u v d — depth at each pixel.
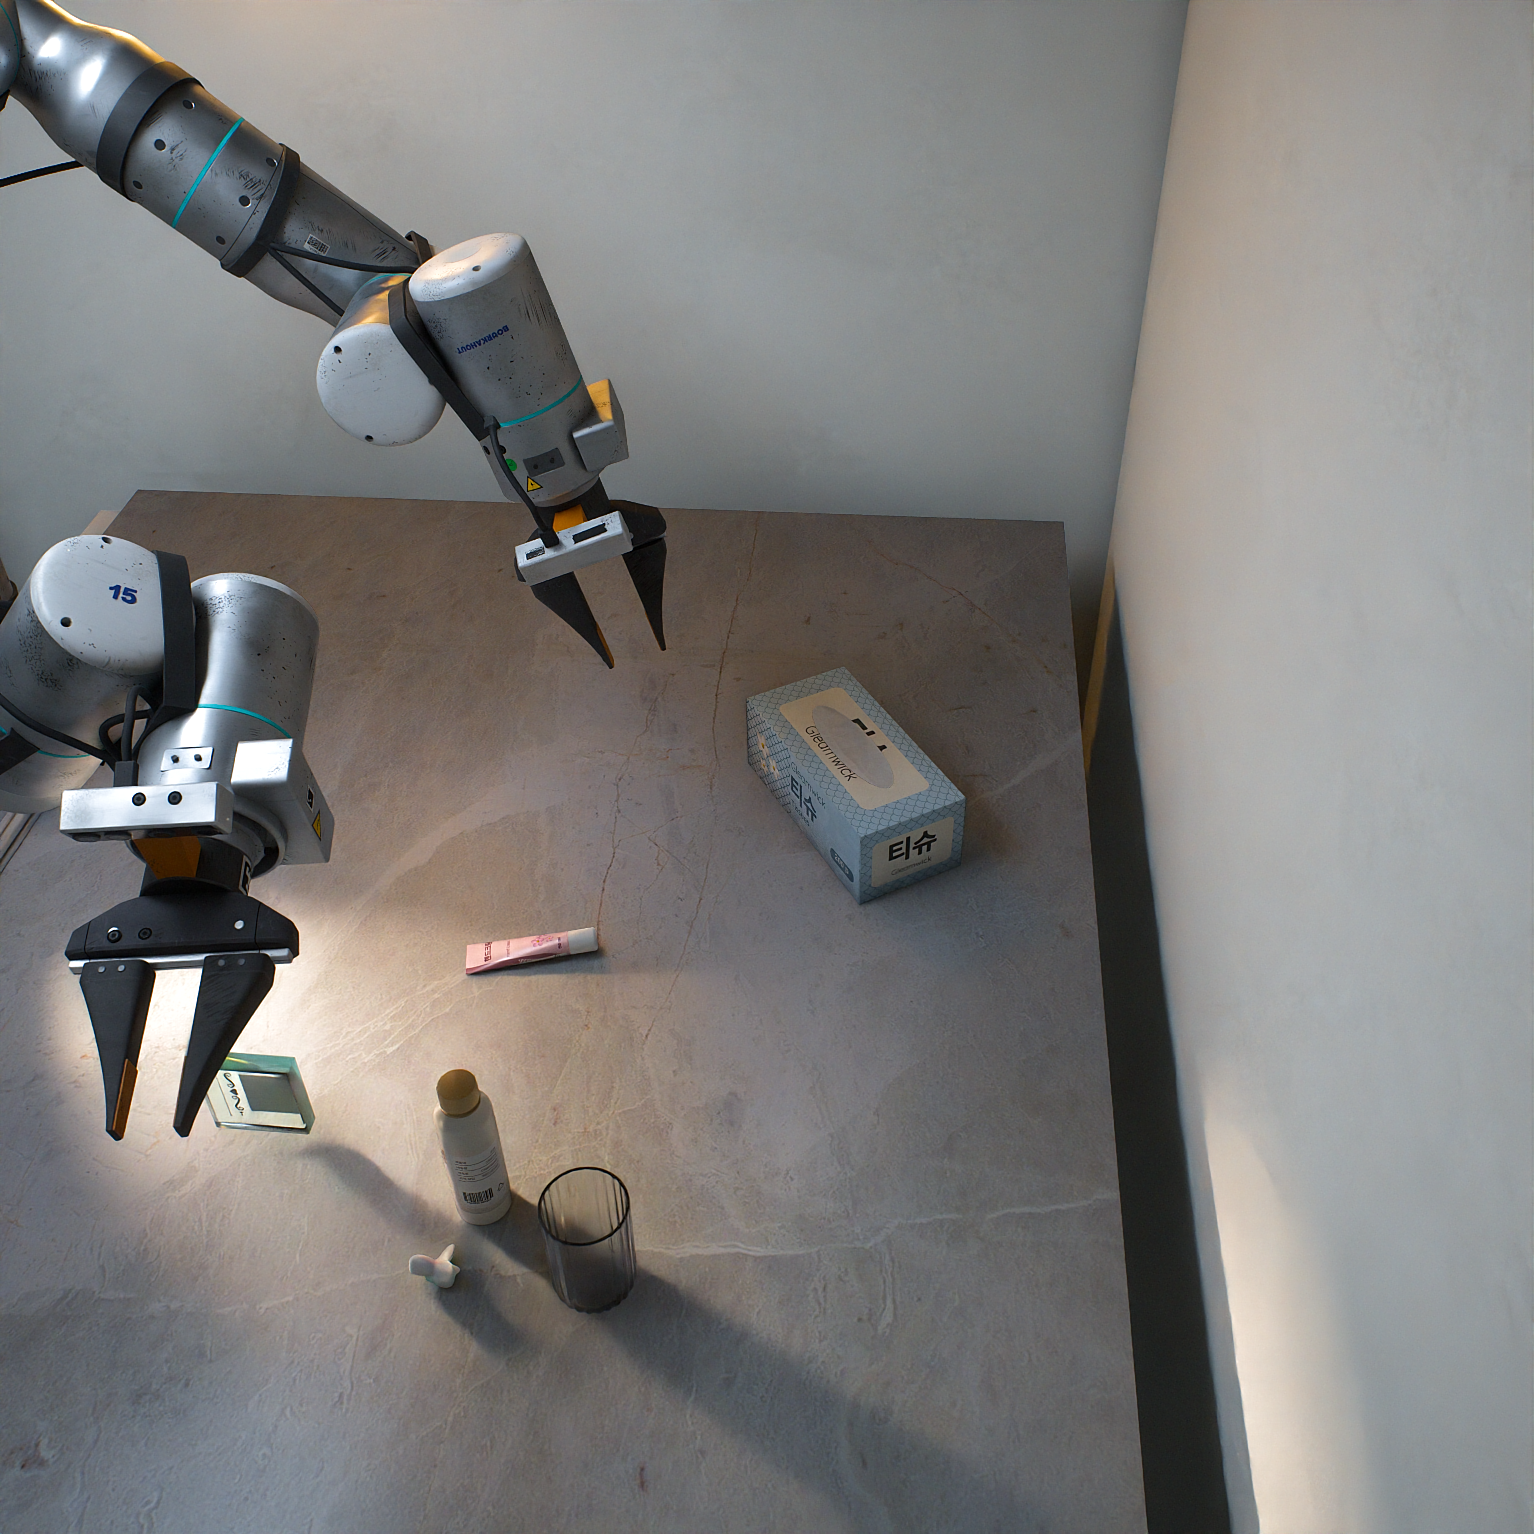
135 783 0.887
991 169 1.796
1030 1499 1.038
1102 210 1.813
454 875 1.504
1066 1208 1.207
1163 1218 1.442
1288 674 1.072
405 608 1.851
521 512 2.011
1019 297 1.892
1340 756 0.934
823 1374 1.108
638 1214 1.212
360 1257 1.189
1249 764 1.179
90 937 0.916
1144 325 1.870
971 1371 1.107
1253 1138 1.105
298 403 2.093
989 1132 1.262
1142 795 1.698
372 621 1.832
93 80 1.159
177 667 0.966
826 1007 1.367
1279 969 1.056
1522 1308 0.630
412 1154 1.259
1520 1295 0.633
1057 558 1.900
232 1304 1.161
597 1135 1.269
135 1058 0.889
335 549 1.954
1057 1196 1.215
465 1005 1.378
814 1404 1.092
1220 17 1.464
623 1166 1.246
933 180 1.811
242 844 0.953
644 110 1.793
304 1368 1.121
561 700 1.709
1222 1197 1.196
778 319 1.943
